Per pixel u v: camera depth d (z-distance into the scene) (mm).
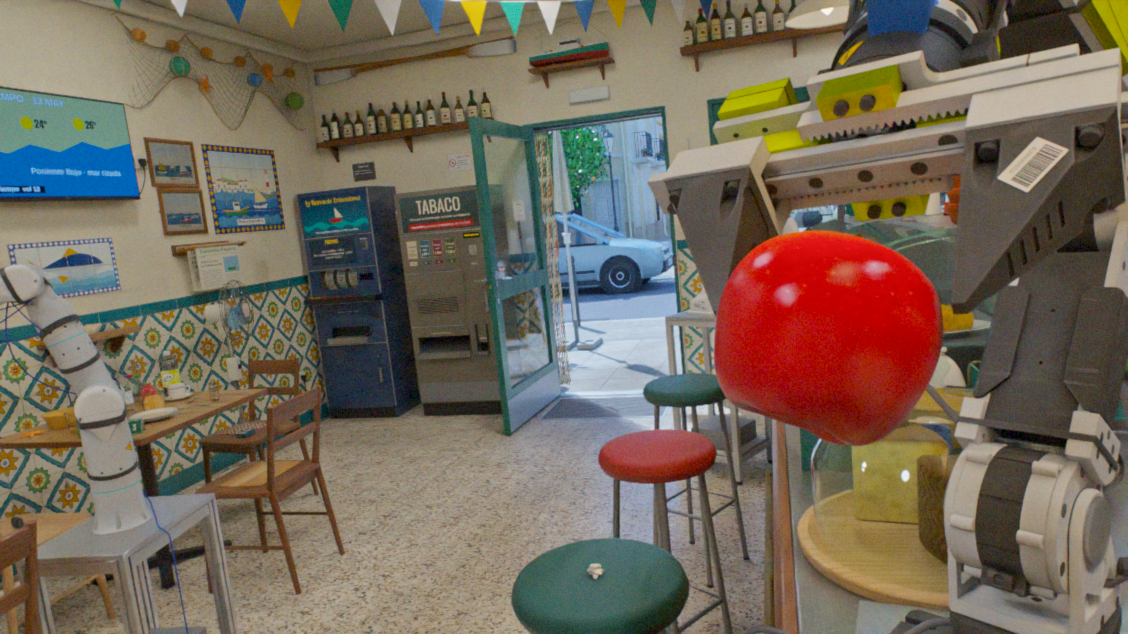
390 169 6011
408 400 5966
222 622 2407
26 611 1928
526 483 4077
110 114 4093
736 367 246
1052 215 232
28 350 3666
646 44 5336
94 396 2072
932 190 298
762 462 4035
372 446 5078
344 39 5735
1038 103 243
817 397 229
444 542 3425
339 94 6023
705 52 5240
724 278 289
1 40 3628
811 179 306
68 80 3966
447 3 5072
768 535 2666
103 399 2083
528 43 5556
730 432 3807
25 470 3616
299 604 2980
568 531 3409
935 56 297
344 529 3694
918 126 282
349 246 5667
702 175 319
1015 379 488
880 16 308
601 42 5302
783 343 231
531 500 3826
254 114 5397
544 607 1332
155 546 2094
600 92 5425
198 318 4757
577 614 1298
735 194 308
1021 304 504
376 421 5737
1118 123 229
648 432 2290
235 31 5149
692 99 5314
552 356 5817
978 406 490
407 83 5856
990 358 502
